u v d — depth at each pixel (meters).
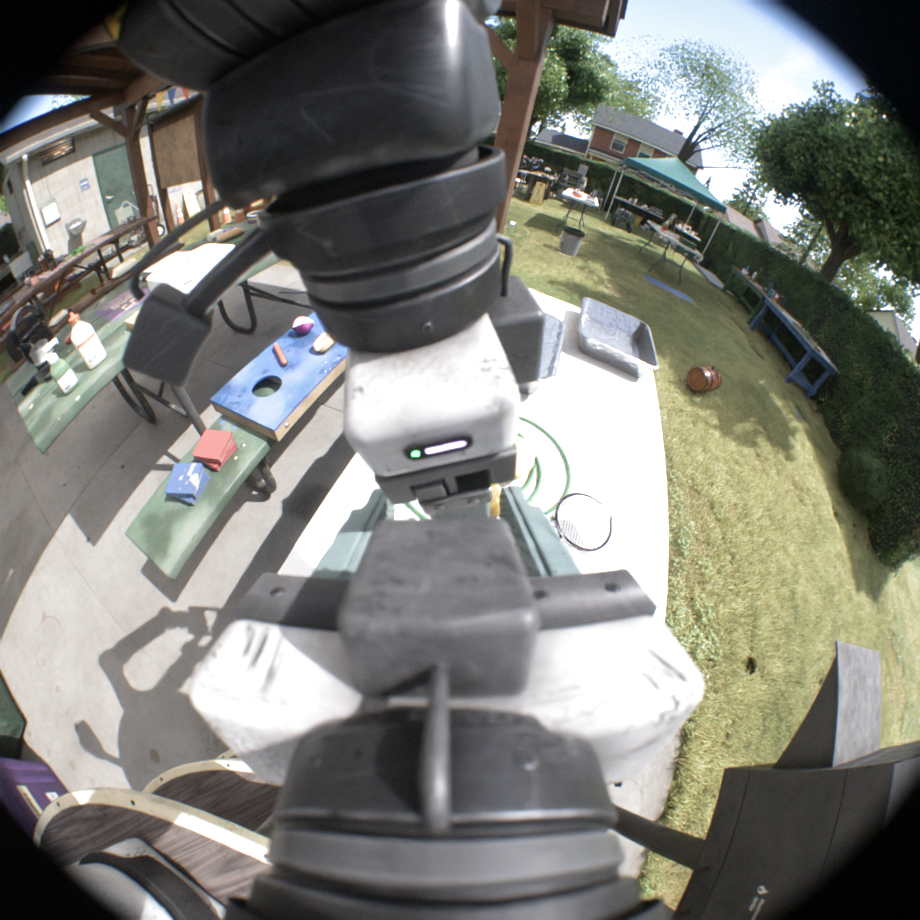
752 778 0.259
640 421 0.730
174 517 0.683
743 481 1.719
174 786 0.223
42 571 0.731
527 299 0.107
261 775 0.051
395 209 0.052
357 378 0.086
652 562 0.510
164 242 0.053
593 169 8.093
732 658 1.021
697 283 4.944
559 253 3.692
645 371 0.813
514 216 4.802
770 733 0.767
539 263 3.250
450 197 0.054
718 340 3.115
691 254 6.850
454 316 0.083
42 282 0.971
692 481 1.632
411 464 0.094
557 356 0.707
